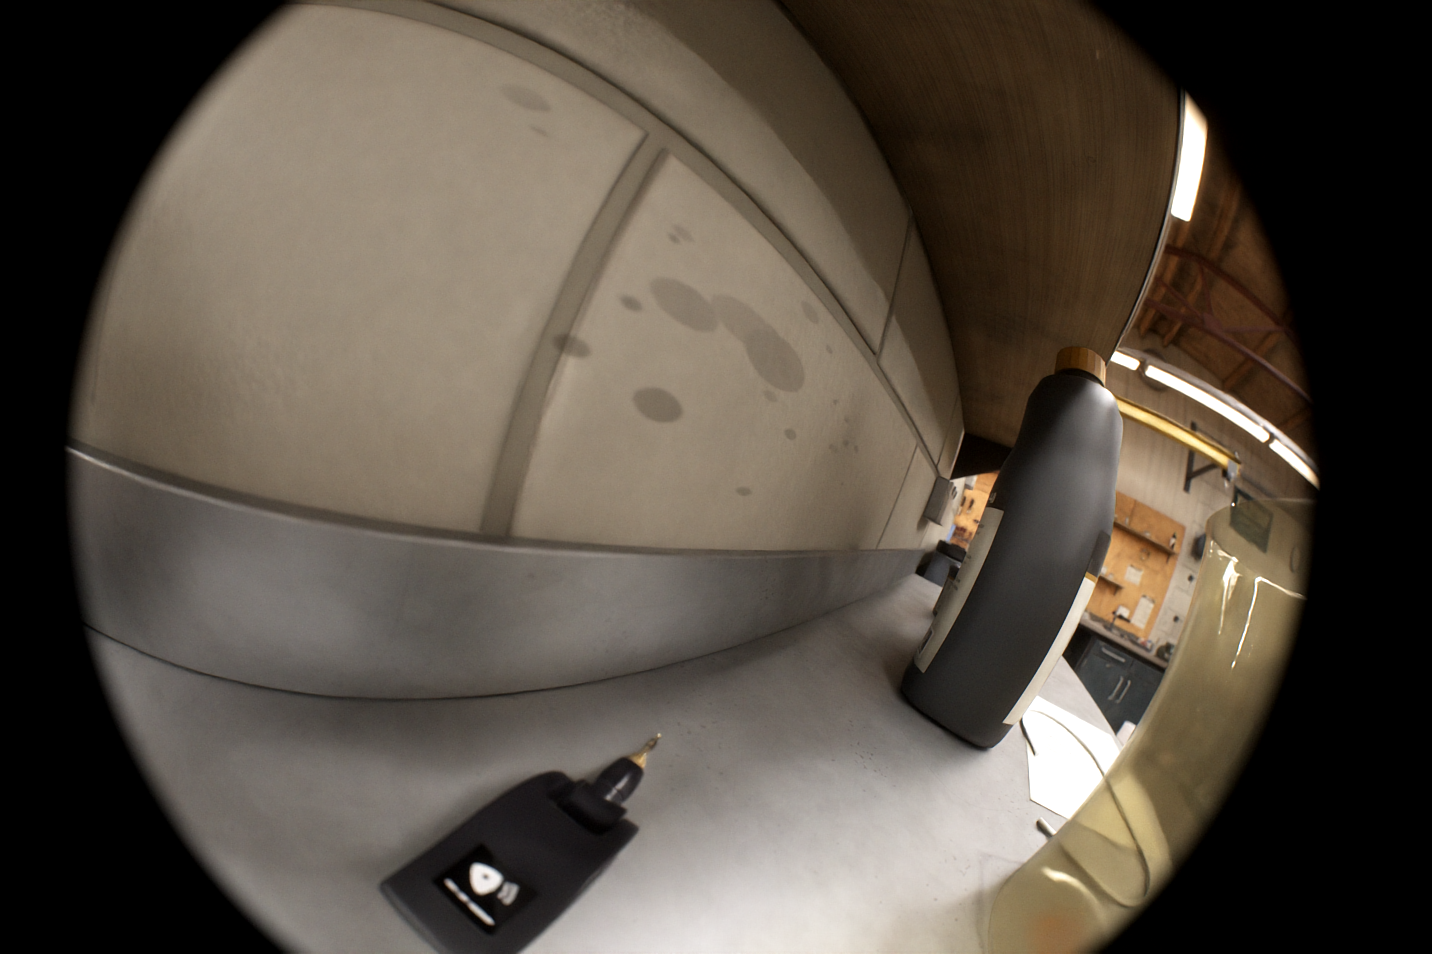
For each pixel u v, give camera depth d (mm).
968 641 169
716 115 94
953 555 786
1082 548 123
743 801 98
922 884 52
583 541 130
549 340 100
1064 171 77
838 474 257
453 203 63
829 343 193
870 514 351
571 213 85
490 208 70
